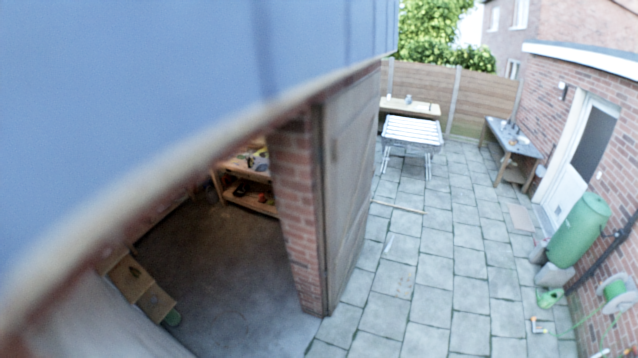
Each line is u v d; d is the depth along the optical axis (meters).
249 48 0.300
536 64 2.994
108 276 1.334
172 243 2.613
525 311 1.539
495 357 1.262
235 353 1.534
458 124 4.756
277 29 0.348
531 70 3.214
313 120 0.864
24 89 0.071
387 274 2.250
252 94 0.333
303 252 1.307
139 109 0.175
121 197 0.171
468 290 1.931
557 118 2.384
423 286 2.070
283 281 2.230
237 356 1.512
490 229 2.606
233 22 0.257
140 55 0.161
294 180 1.014
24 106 0.074
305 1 0.402
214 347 1.556
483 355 1.315
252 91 0.331
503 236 2.463
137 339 0.623
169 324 1.608
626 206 0.945
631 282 0.652
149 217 0.324
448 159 4.254
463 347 1.436
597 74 1.404
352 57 0.759
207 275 2.245
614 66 1.030
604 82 1.297
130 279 1.309
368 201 2.021
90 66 0.119
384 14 1.208
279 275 2.295
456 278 2.085
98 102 0.135
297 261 1.399
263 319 1.850
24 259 0.076
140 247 2.492
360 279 2.225
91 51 0.116
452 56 4.707
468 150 4.564
